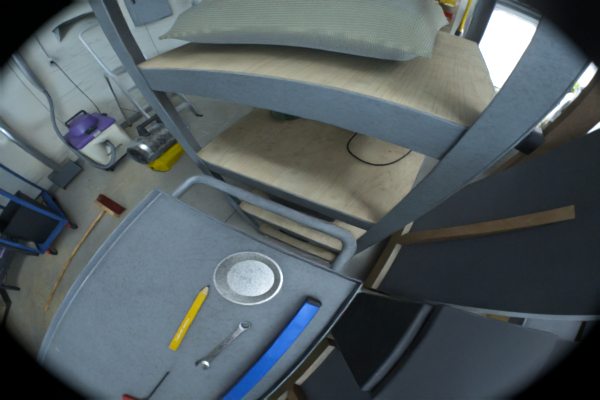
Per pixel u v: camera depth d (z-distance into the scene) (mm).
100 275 352
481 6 227
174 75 218
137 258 377
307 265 371
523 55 62
